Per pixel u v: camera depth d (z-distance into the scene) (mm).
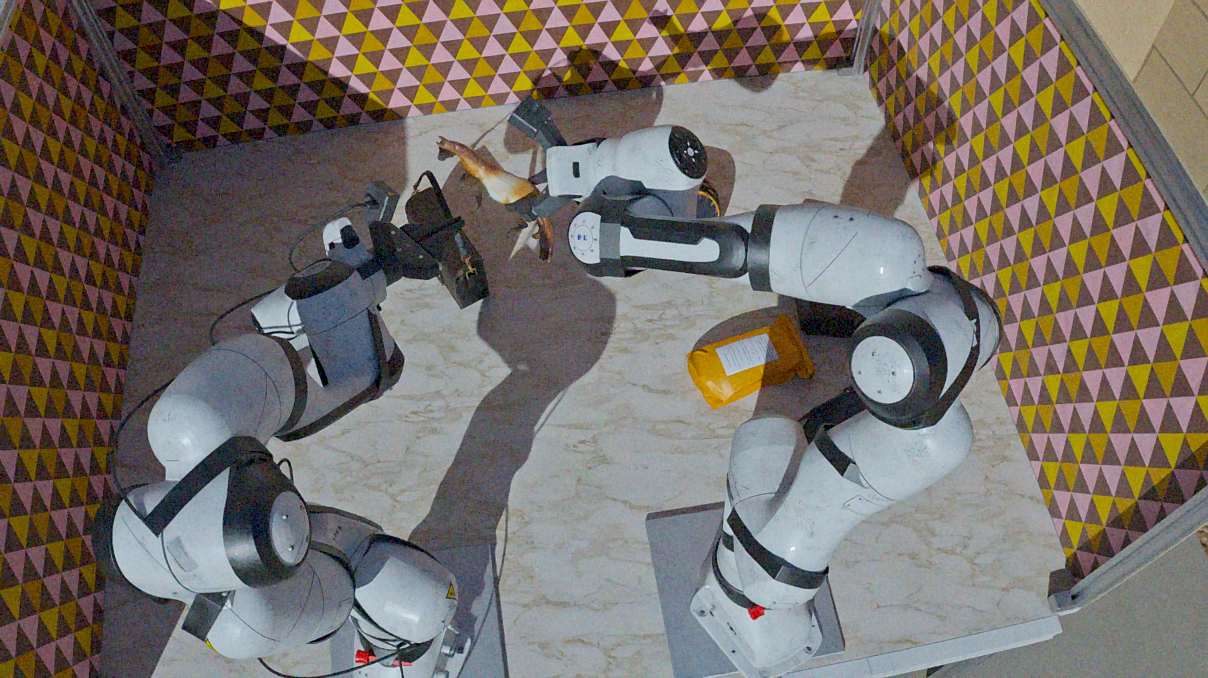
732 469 1190
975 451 1585
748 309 1747
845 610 1443
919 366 865
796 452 1164
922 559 1484
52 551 1313
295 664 1405
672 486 1561
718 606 1384
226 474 810
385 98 1964
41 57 1454
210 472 811
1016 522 1513
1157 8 2247
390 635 1095
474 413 1638
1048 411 1487
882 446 973
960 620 1428
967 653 1403
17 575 1201
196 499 796
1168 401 1162
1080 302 1351
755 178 1918
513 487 1564
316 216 1881
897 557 1488
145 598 1458
